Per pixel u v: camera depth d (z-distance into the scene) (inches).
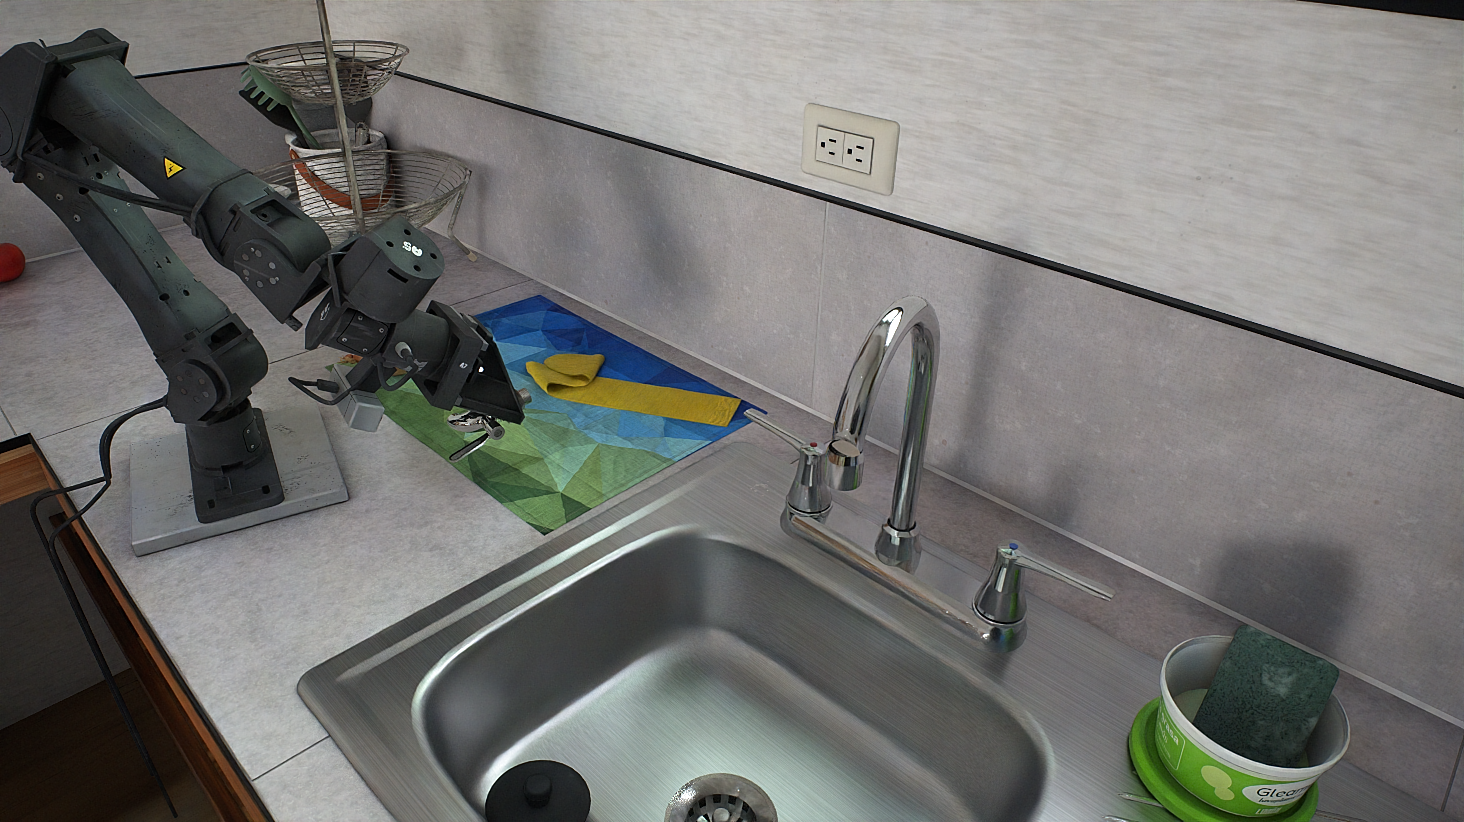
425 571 31.60
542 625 30.69
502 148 52.02
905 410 28.63
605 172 46.15
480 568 31.81
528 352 46.01
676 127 42.05
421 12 53.94
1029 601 30.70
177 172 28.45
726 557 34.03
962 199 32.91
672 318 46.48
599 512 34.76
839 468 23.01
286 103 58.73
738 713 32.67
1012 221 31.82
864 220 35.78
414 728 25.69
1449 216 22.91
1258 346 27.01
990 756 27.85
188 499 33.71
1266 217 26.04
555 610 30.95
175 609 29.59
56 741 63.94
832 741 31.60
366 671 27.46
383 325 30.72
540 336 47.60
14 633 63.06
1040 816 23.66
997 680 27.75
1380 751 25.62
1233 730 23.57
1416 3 21.71
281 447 36.91
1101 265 30.10
